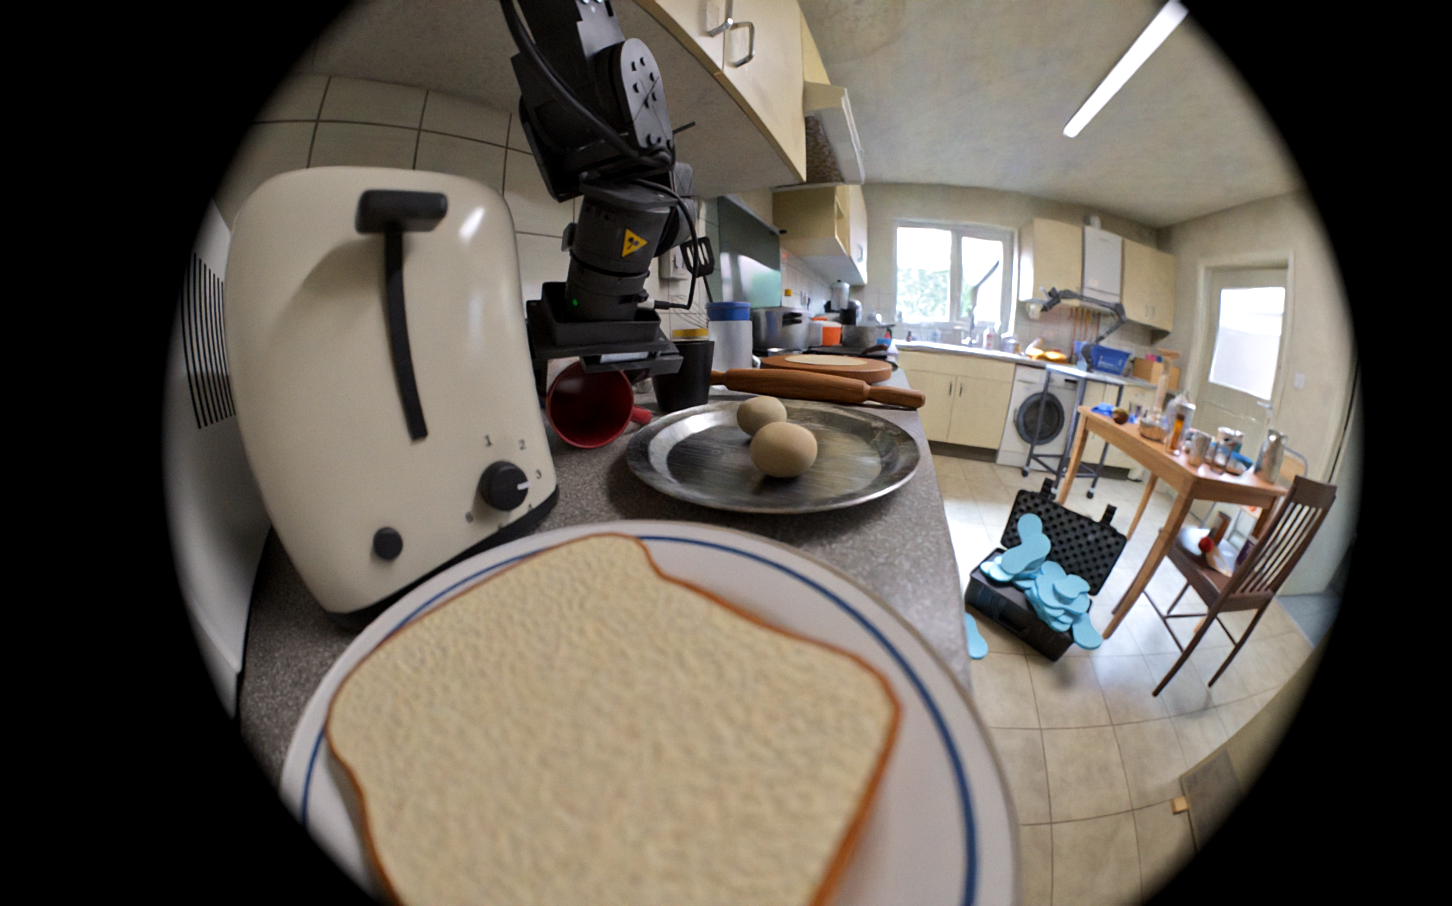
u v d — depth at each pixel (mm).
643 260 185
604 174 150
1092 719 484
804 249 1518
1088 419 1158
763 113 436
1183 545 546
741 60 309
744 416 278
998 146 1366
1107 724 442
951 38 634
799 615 93
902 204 2394
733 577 110
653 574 85
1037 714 582
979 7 417
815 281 2208
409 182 61
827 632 86
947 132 1392
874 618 88
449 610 59
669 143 157
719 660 60
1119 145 781
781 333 968
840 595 98
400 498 81
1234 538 717
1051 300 1640
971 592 1052
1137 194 1102
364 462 67
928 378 2330
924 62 837
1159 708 376
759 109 419
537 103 98
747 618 71
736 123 444
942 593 116
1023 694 662
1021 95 826
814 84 599
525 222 387
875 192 2440
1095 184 1288
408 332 77
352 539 61
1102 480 1920
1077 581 808
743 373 440
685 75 299
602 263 170
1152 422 775
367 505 68
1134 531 1161
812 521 172
